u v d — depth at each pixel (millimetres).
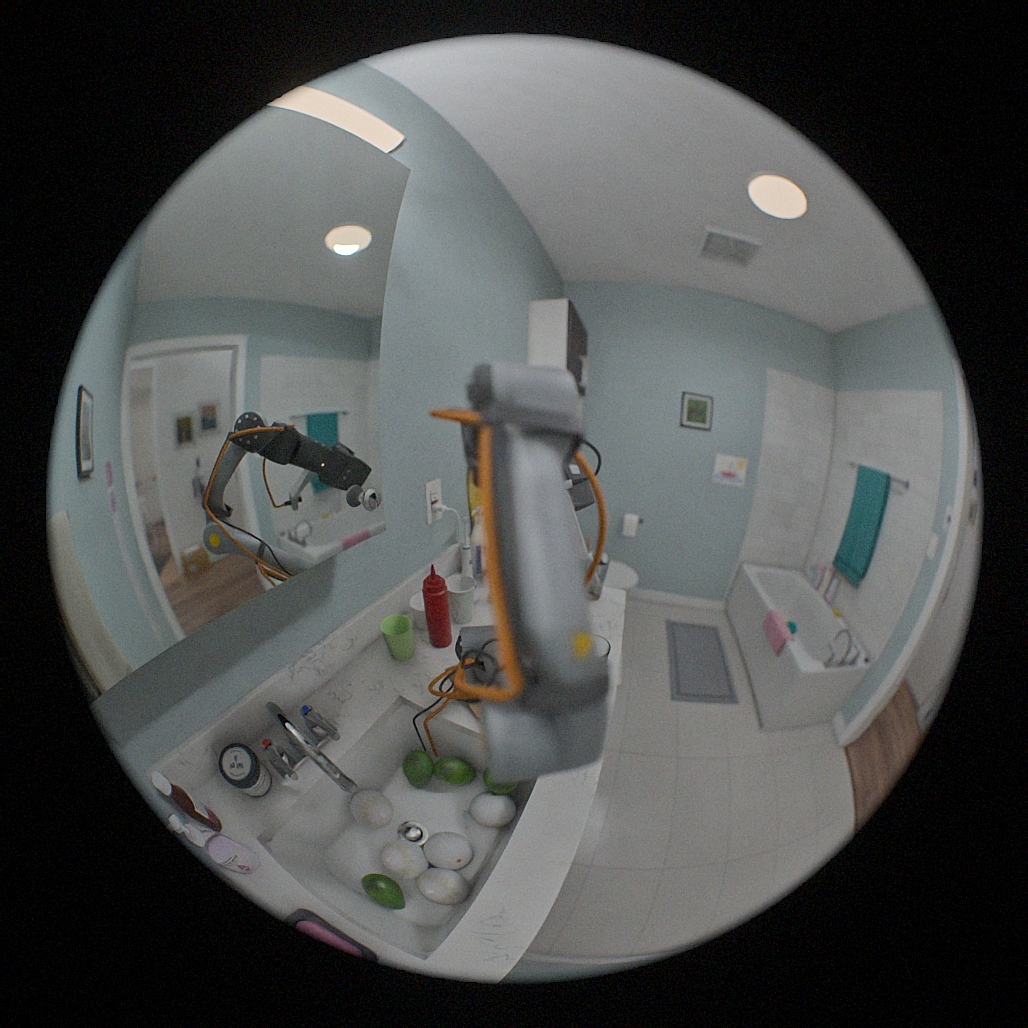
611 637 660
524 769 123
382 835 257
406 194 383
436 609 572
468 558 750
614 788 805
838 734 498
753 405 1504
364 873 156
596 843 556
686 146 268
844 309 616
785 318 1164
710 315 1435
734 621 1691
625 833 577
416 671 534
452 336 735
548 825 243
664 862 386
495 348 989
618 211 818
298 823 170
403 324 552
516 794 393
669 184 522
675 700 1234
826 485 1352
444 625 593
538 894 126
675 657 1544
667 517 1974
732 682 1244
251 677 300
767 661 1082
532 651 124
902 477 497
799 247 461
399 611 683
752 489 1661
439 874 179
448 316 694
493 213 729
